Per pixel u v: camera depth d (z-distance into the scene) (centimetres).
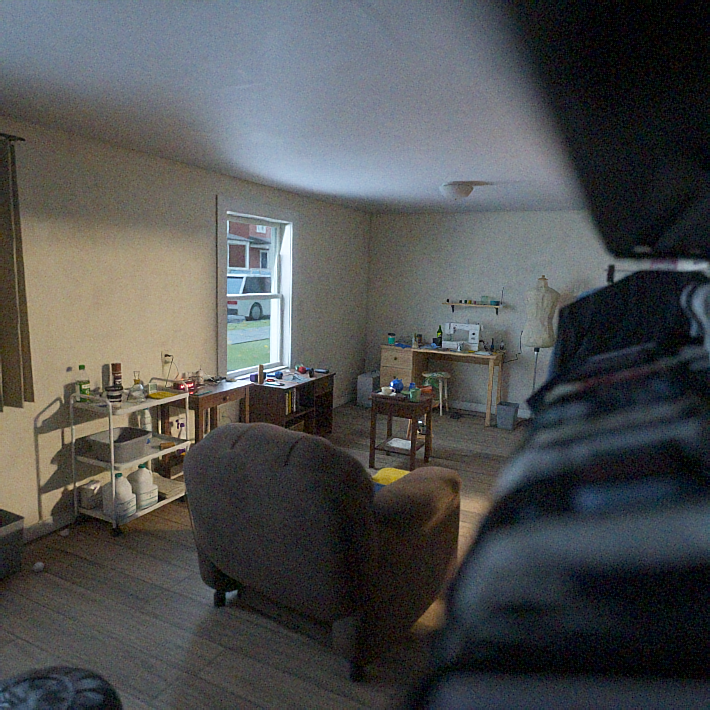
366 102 227.1
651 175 26.8
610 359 105.4
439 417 589.7
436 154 320.1
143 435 332.6
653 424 51.7
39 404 297.2
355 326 646.2
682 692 20.1
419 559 219.7
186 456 222.7
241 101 231.7
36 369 293.7
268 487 193.8
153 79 208.2
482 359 605.2
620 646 21.5
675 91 10.5
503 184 415.0
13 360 267.9
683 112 11.1
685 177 46.2
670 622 22.3
